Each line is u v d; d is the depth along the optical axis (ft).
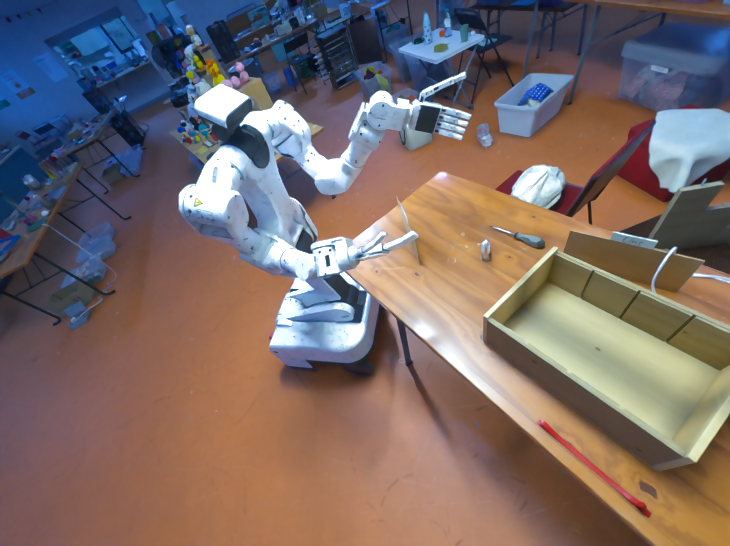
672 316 2.206
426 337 3.063
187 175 14.672
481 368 2.719
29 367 8.885
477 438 4.478
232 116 2.562
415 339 5.758
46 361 8.818
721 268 3.536
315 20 16.631
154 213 13.051
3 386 8.695
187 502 5.158
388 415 5.054
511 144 8.577
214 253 9.692
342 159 3.353
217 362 6.866
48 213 9.242
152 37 15.112
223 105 2.529
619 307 2.528
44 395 7.930
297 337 5.095
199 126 9.072
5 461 6.934
